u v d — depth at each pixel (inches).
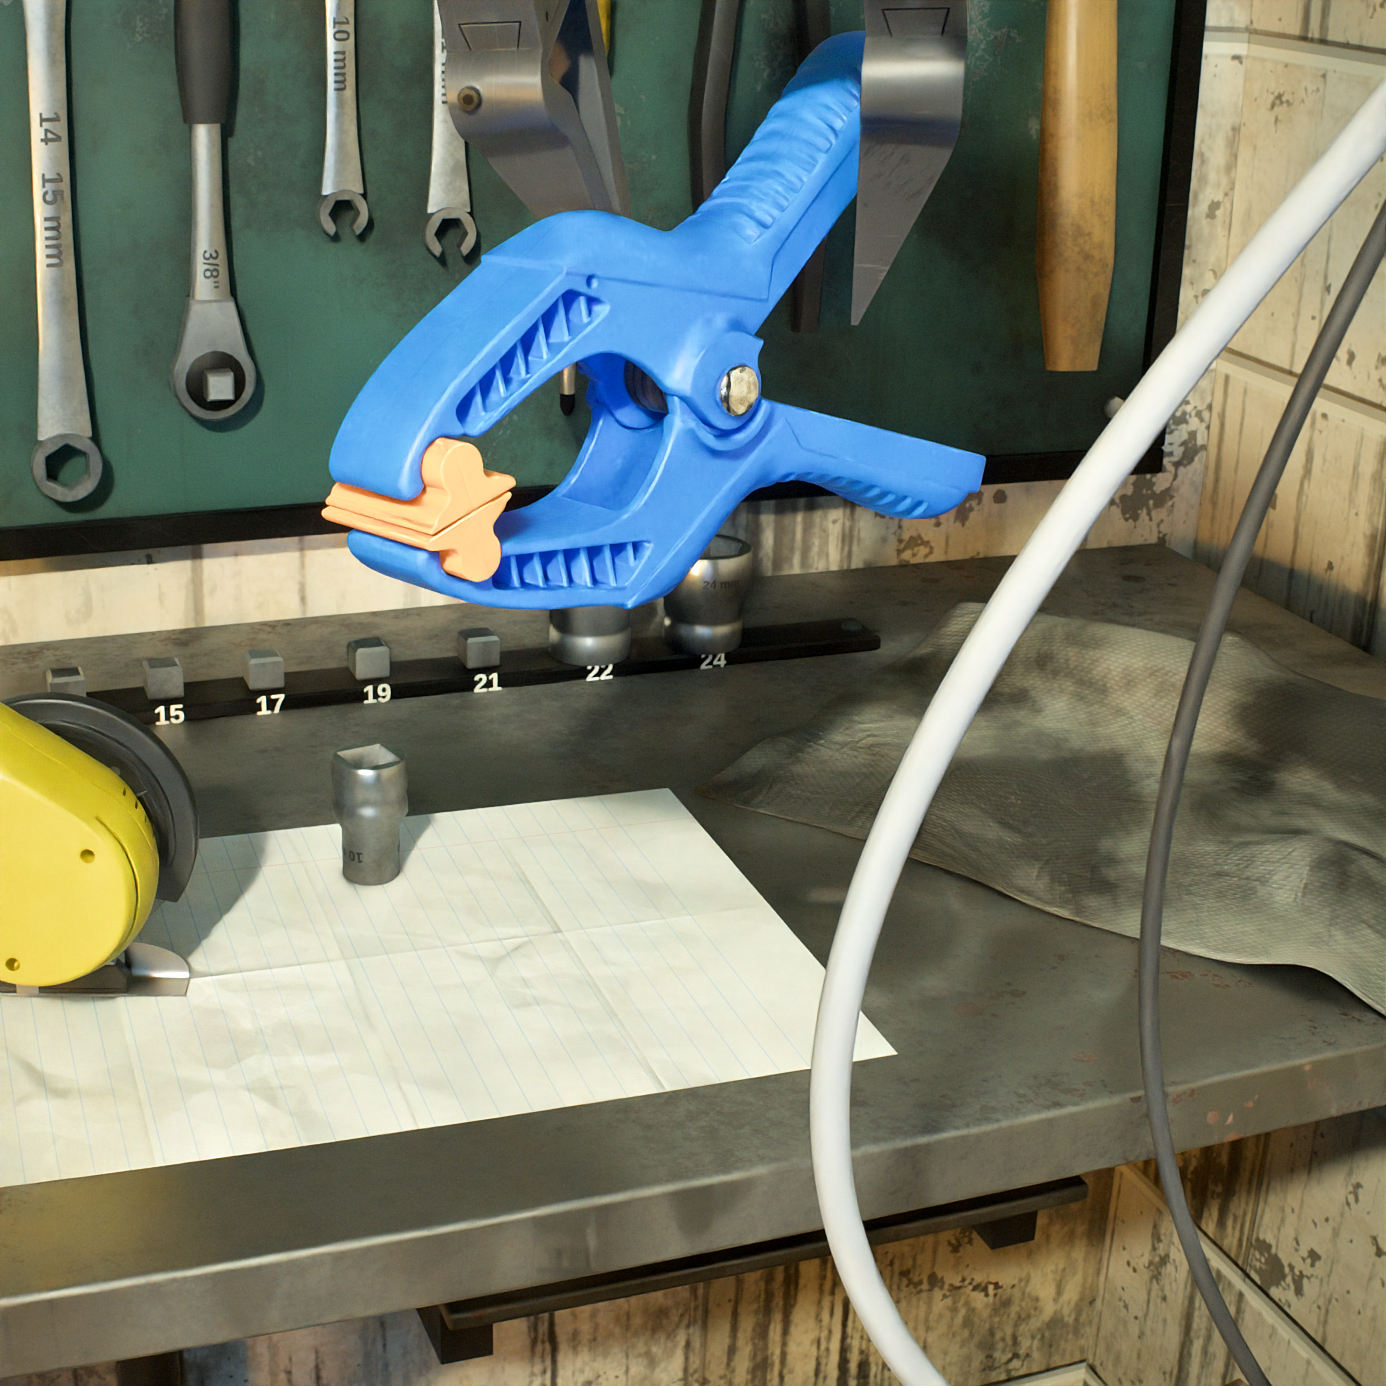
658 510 17.23
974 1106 20.99
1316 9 34.51
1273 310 36.64
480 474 15.69
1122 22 34.60
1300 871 25.39
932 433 36.01
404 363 16.09
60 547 31.16
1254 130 36.52
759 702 31.02
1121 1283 44.63
